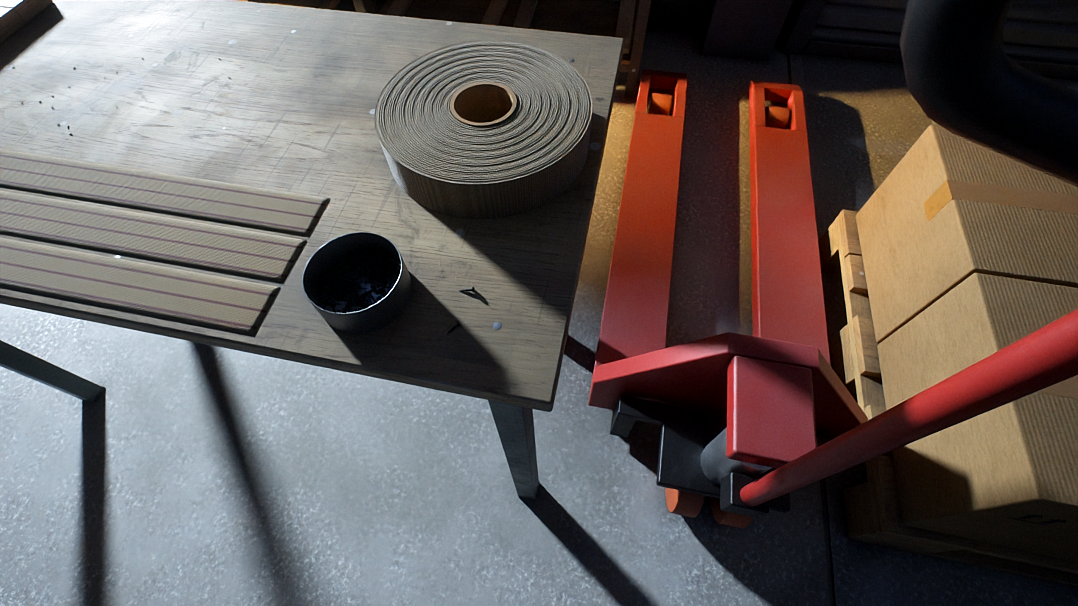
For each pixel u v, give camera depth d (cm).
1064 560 89.1
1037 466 69.2
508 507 109.4
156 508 111.2
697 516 107.5
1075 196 93.8
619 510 108.5
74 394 119.5
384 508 110.0
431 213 49.4
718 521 100.0
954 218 92.9
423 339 42.2
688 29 198.8
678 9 193.1
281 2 181.5
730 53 188.4
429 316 43.3
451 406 121.7
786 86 169.9
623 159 163.6
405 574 103.3
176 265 46.9
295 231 48.5
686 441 97.2
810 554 103.2
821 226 147.2
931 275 96.7
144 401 124.4
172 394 125.1
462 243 47.4
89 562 106.0
